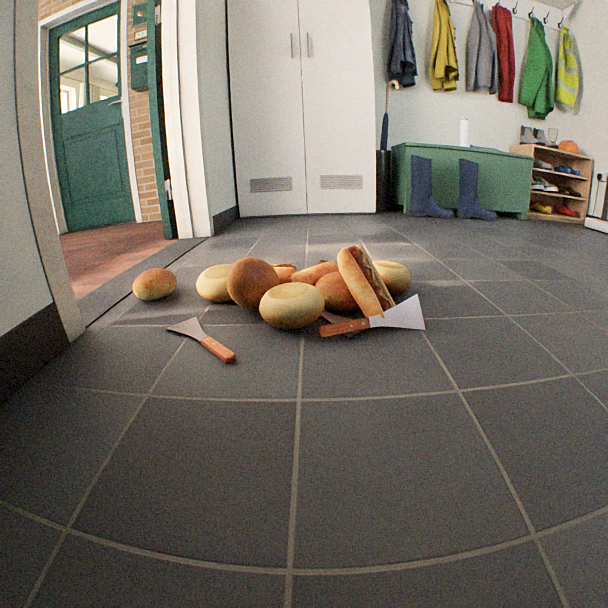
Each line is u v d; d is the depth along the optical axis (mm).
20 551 150
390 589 155
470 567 158
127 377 400
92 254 1255
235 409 344
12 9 235
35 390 358
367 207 1810
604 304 537
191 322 547
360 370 405
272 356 446
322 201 1805
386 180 1948
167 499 229
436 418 310
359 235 1230
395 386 368
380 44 1693
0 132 296
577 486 193
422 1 1510
